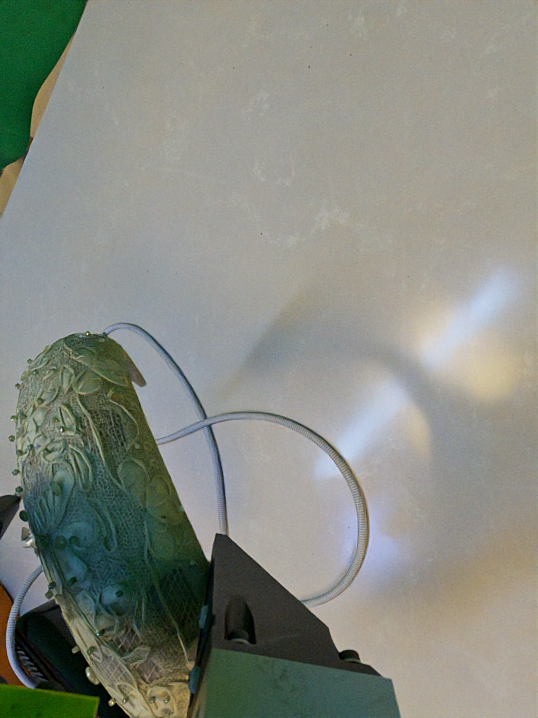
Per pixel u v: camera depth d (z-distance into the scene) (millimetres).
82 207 469
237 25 362
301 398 340
